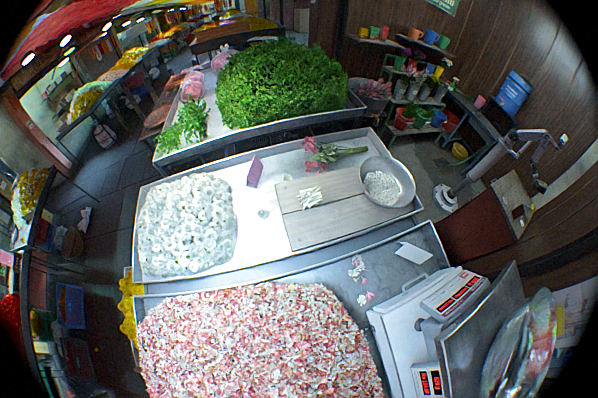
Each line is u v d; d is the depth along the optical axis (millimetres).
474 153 1658
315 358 305
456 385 121
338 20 1016
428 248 572
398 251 563
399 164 643
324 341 344
